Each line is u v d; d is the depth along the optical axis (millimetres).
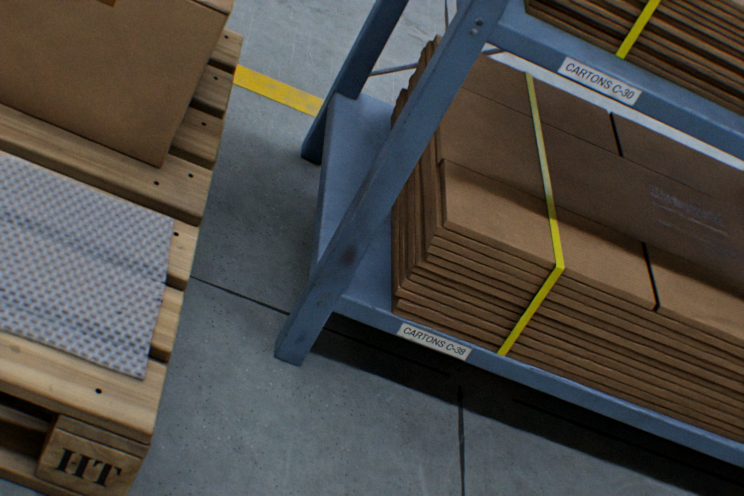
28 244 1364
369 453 1558
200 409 1489
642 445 1807
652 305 1559
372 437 1581
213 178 1831
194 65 1481
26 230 1406
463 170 1590
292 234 1815
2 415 1329
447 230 1499
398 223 1652
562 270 1525
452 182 1557
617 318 1569
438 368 1736
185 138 1634
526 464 1668
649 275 1614
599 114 1884
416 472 1568
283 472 1473
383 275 1618
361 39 1854
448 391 1710
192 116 1677
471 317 1572
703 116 1404
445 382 1719
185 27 1455
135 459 1268
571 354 1604
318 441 1535
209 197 1794
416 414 1648
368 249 1645
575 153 1757
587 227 1621
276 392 1566
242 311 1648
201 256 1693
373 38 1852
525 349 1596
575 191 1677
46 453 1267
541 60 1371
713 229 1773
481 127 1693
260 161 1913
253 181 1868
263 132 1974
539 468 1674
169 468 1403
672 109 1399
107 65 1485
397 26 2445
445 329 1581
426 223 1552
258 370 1581
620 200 1714
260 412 1528
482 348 1597
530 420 1739
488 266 1527
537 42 1359
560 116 1821
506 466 1648
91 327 1327
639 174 1796
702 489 1792
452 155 1605
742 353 1598
